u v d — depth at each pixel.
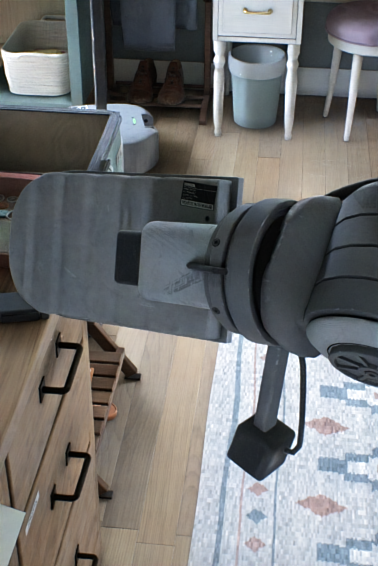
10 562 1.276
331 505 2.169
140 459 2.292
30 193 0.628
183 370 2.569
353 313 0.394
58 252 0.615
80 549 1.768
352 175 3.502
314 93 4.102
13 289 1.351
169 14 3.647
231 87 4.125
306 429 2.375
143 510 2.159
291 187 3.422
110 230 0.588
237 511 2.151
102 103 3.270
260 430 0.484
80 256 0.603
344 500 2.182
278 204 0.448
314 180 3.468
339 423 2.394
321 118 3.911
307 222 0.441
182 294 0.470
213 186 0.544
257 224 0.439
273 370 0.472
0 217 1.505
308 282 0.430
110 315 0.590
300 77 4.069
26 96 3.766
